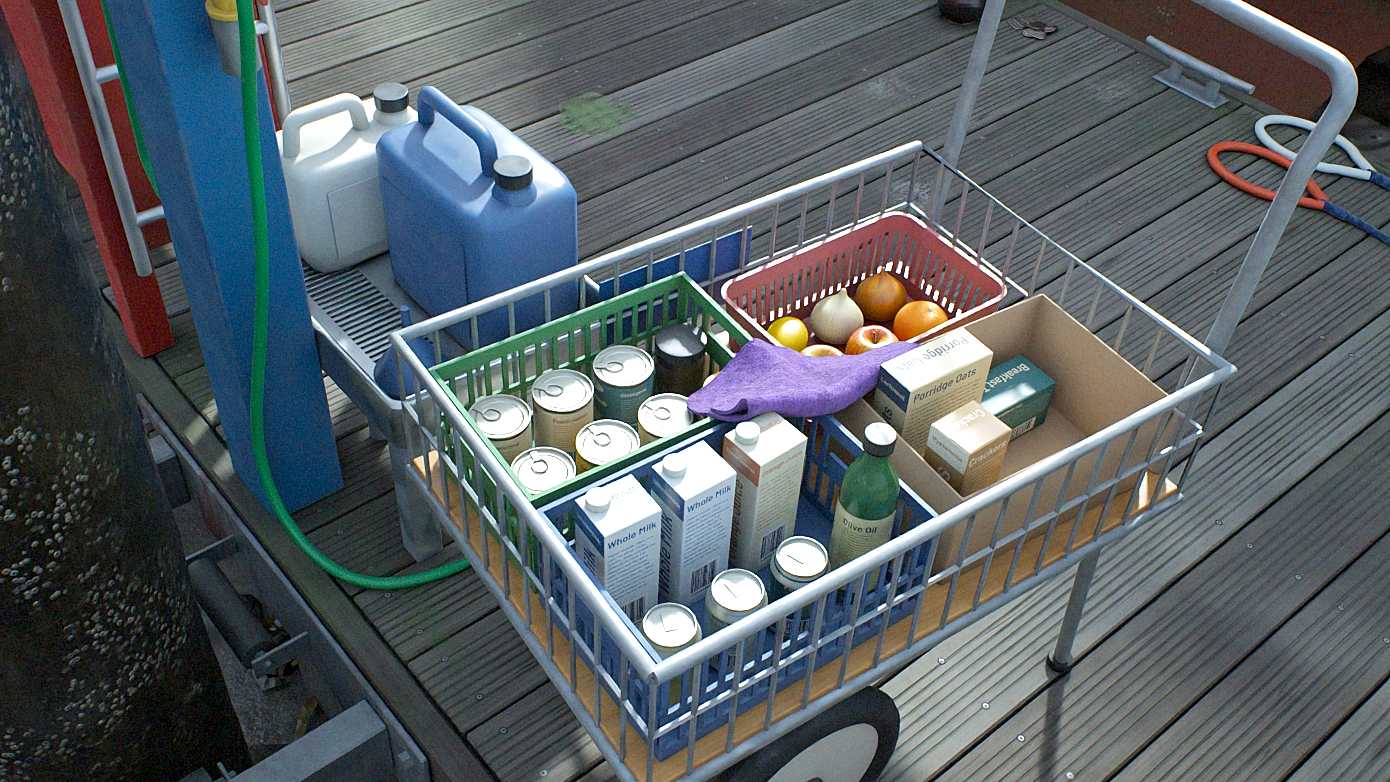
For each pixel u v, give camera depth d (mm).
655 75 3118
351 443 2223
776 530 1567
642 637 1332
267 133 1695
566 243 1920
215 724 1988
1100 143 2985
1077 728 1891
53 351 1431
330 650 1976
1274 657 1996
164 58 1553
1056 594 2061
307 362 1950
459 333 1985
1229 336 1611
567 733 1846
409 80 3048
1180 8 4311
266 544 2070
